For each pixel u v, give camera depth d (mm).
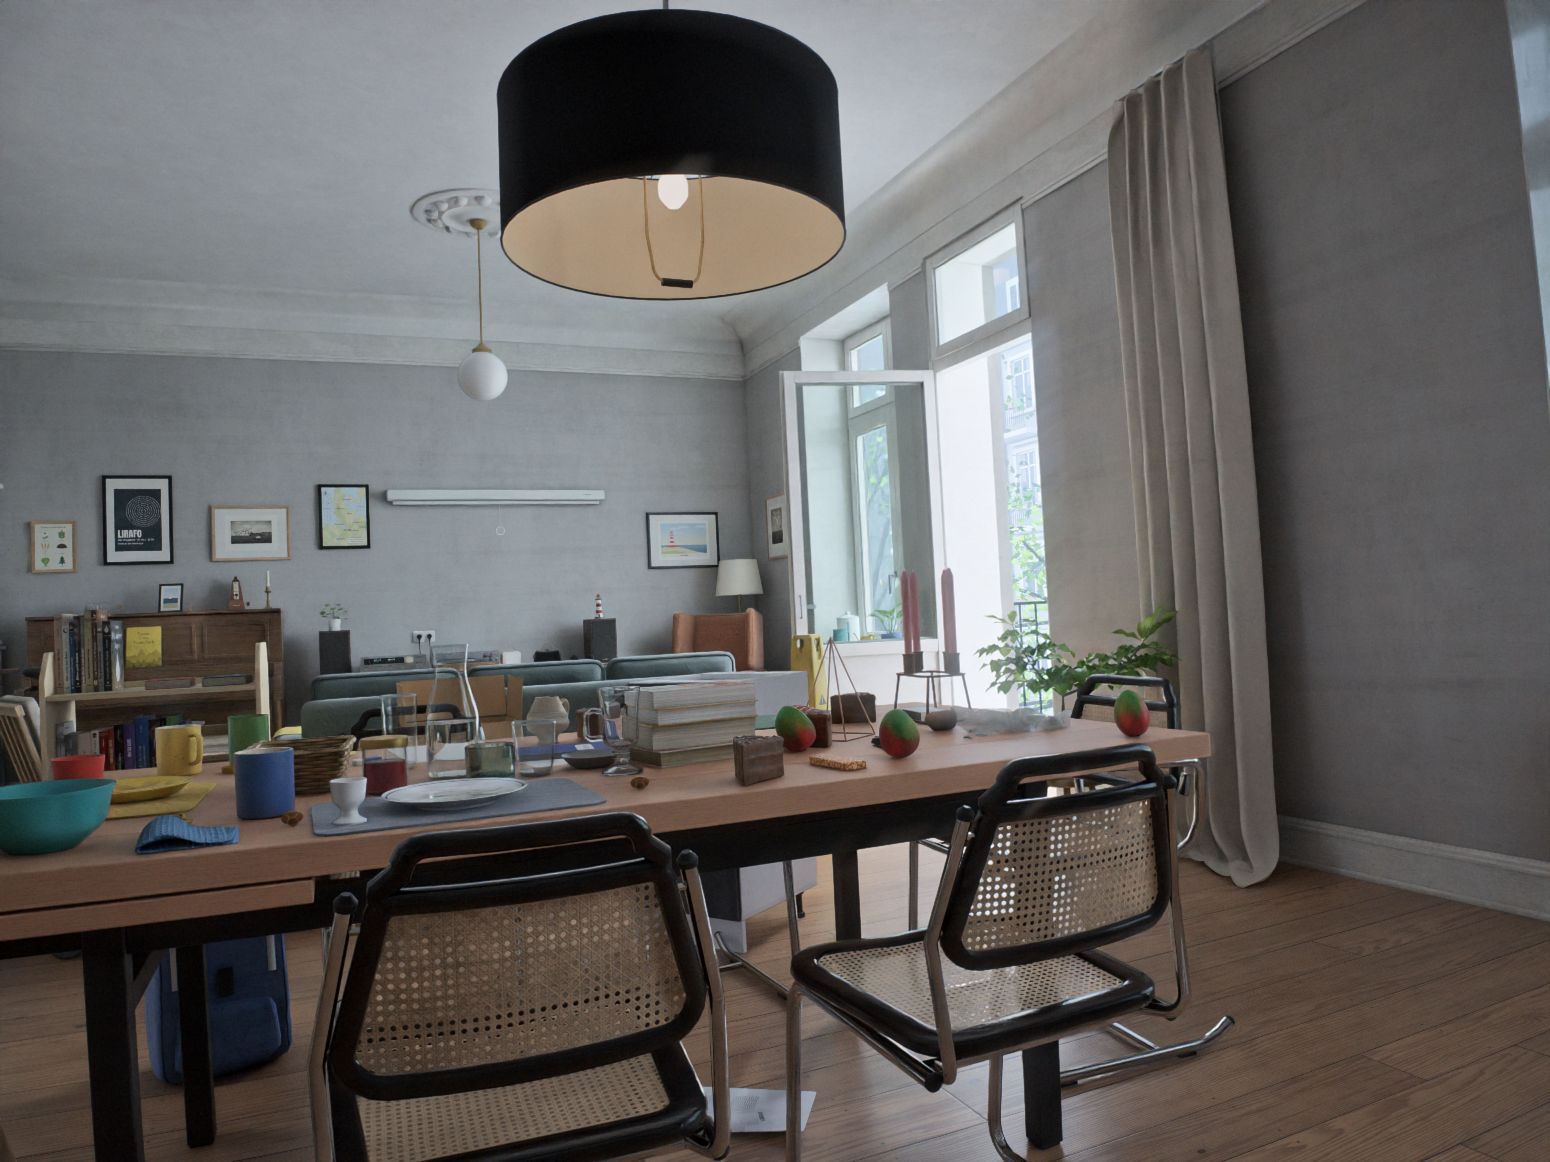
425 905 964
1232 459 3669
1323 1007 2382
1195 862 3786
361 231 5937
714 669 4733
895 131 5036
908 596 2358
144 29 3794
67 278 6318
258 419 6994
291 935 3390
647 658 4647
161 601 6610
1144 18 4054
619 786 1615
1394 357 3278
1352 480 3438
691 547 8196
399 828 1339
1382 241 3297
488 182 5383
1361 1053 2125
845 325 7203
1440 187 3105
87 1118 2082
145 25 3769
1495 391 2980
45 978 2997
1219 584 3735
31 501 6423
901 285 6132
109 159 4818
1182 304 3824
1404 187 3215
